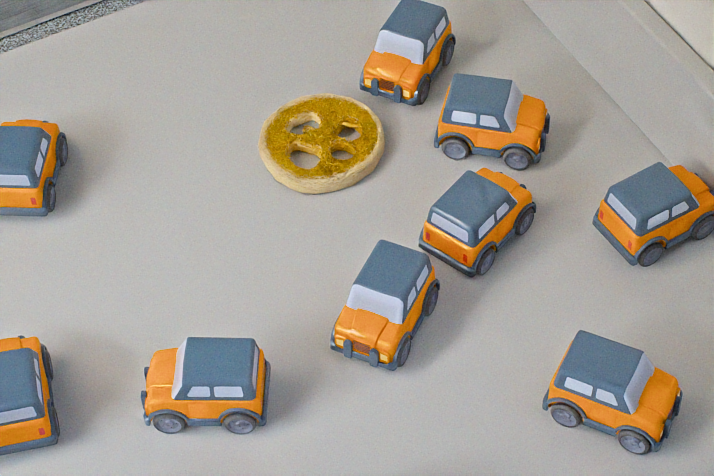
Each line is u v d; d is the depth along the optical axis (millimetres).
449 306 1178
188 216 1245
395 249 1147
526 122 1247
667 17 1221
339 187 1252
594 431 1103
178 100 1329
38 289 1204
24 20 2724
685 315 1164
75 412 1130
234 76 1345
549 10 1351
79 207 1256
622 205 1173
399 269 1135
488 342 1156
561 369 1076
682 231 1192
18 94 1341
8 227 1245
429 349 1154
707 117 1183
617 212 1181
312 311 1180
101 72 1354
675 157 1250
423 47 1290
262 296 1191
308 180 1248
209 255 1219
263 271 1207
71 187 1270
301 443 1106
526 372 1137
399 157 1277
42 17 2739
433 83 1330
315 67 1348
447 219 1168
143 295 1196
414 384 1134
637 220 1162
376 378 1139
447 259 1187
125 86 1342
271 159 1264
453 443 1101
